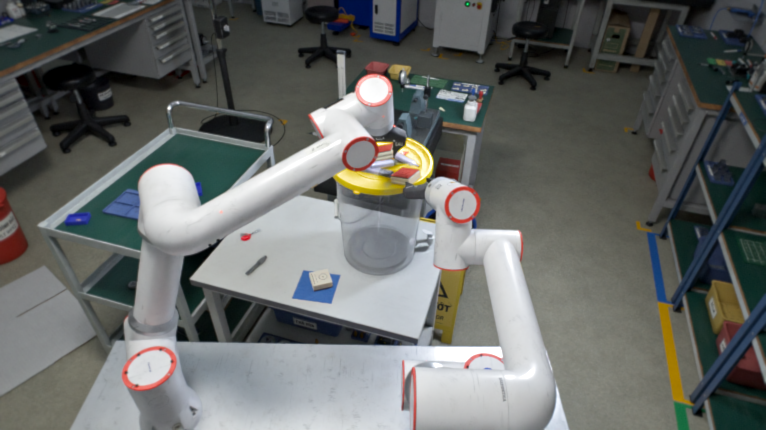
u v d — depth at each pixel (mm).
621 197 3363
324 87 4544
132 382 1118
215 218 958
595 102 4484
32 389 2133
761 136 2096
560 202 3297
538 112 4295
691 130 2708
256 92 4420
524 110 4316
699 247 2651
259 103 4258
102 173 3385
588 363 2326
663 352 2388
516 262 1023
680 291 2575
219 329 1823
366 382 1375
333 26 5539
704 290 2536
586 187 3441
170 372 1141
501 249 1047
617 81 4862
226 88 3622
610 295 2665
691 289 2553
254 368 1398
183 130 2217
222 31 3332
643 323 2523
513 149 3803
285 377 1379
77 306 2477
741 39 3282
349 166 1006
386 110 1097
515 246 1071
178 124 3934
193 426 1253
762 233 2263
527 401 747
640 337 2454
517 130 4036
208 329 2199
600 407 2154
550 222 3130
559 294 2658
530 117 4219
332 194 2023
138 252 1605
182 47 4100
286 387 1355
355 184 1432
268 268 1695
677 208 2925
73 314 2439
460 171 2673
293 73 4762
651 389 2230
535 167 3617
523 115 4243
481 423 734
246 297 1614
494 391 750
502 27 5682
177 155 2092
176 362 1165
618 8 5234
